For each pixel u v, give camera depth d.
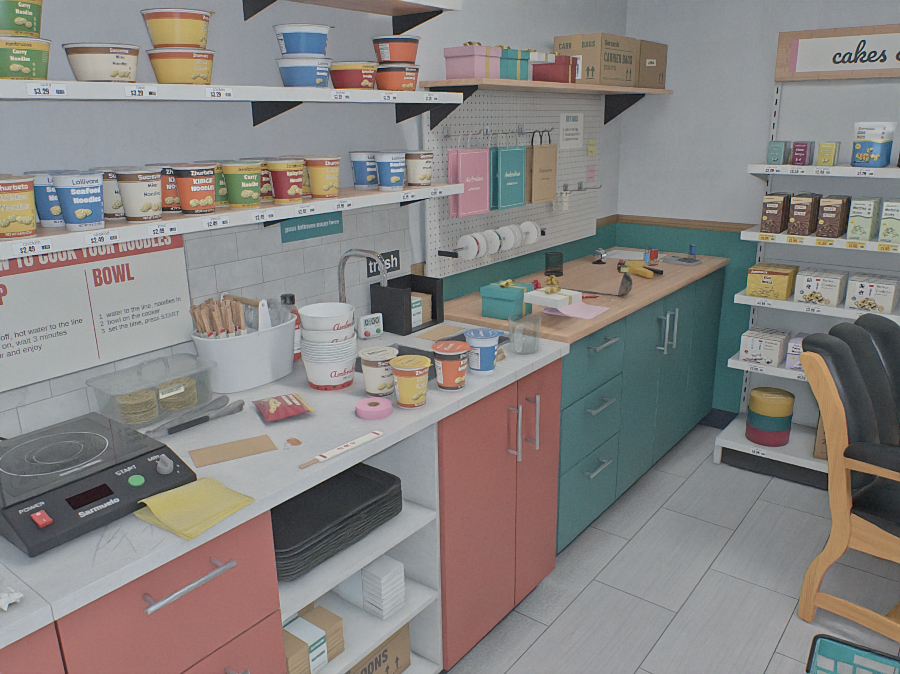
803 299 3.010
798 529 2.813
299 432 1.584
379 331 2.272
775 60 3.178
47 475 1.253
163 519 1.226
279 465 1.433
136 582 1.156
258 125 1.944
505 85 2.347
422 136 2.481
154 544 1.168
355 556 1.647
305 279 2.133
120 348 1.705
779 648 2.185
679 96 3.468
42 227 1.441
